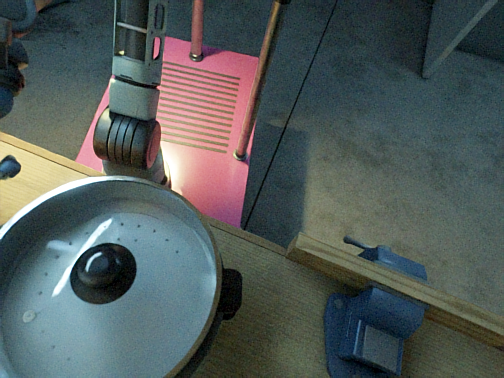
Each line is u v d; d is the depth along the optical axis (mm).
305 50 2371
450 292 1706
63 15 2169
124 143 810
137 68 773
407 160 2052
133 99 799
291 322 670
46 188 721
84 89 1939
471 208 1958
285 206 1787
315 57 2352
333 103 2181
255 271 705
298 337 658
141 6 739
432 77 2426
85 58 2043
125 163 850
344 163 1975
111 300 371
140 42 767
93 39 2120
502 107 2374
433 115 2256
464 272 1767
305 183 1873
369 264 605
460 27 2128
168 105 1191
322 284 714
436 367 675
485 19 2407
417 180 1994
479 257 1820
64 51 2042
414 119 2216
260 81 837
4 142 758
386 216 1852
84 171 751
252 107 919
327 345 648
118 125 811
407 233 1822
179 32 2265
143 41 769
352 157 2004
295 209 1788
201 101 1223
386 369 579
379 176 1968
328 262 602
